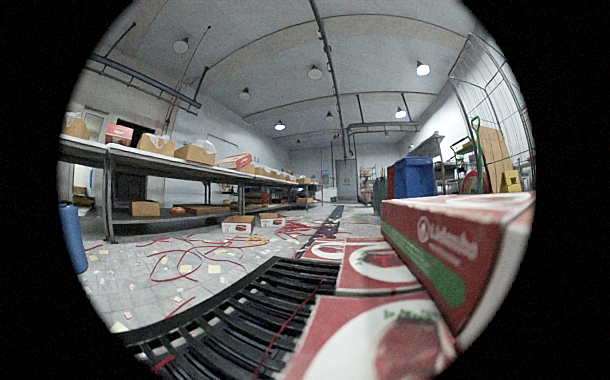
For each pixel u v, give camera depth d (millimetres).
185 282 513
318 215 3375
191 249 976
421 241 215
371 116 5815
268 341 191
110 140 597
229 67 2979
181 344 132
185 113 3369
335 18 1652
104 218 417
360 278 268
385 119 5885
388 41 1946
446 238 132
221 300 323
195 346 108
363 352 74
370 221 2290
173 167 1237
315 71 3092
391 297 172
